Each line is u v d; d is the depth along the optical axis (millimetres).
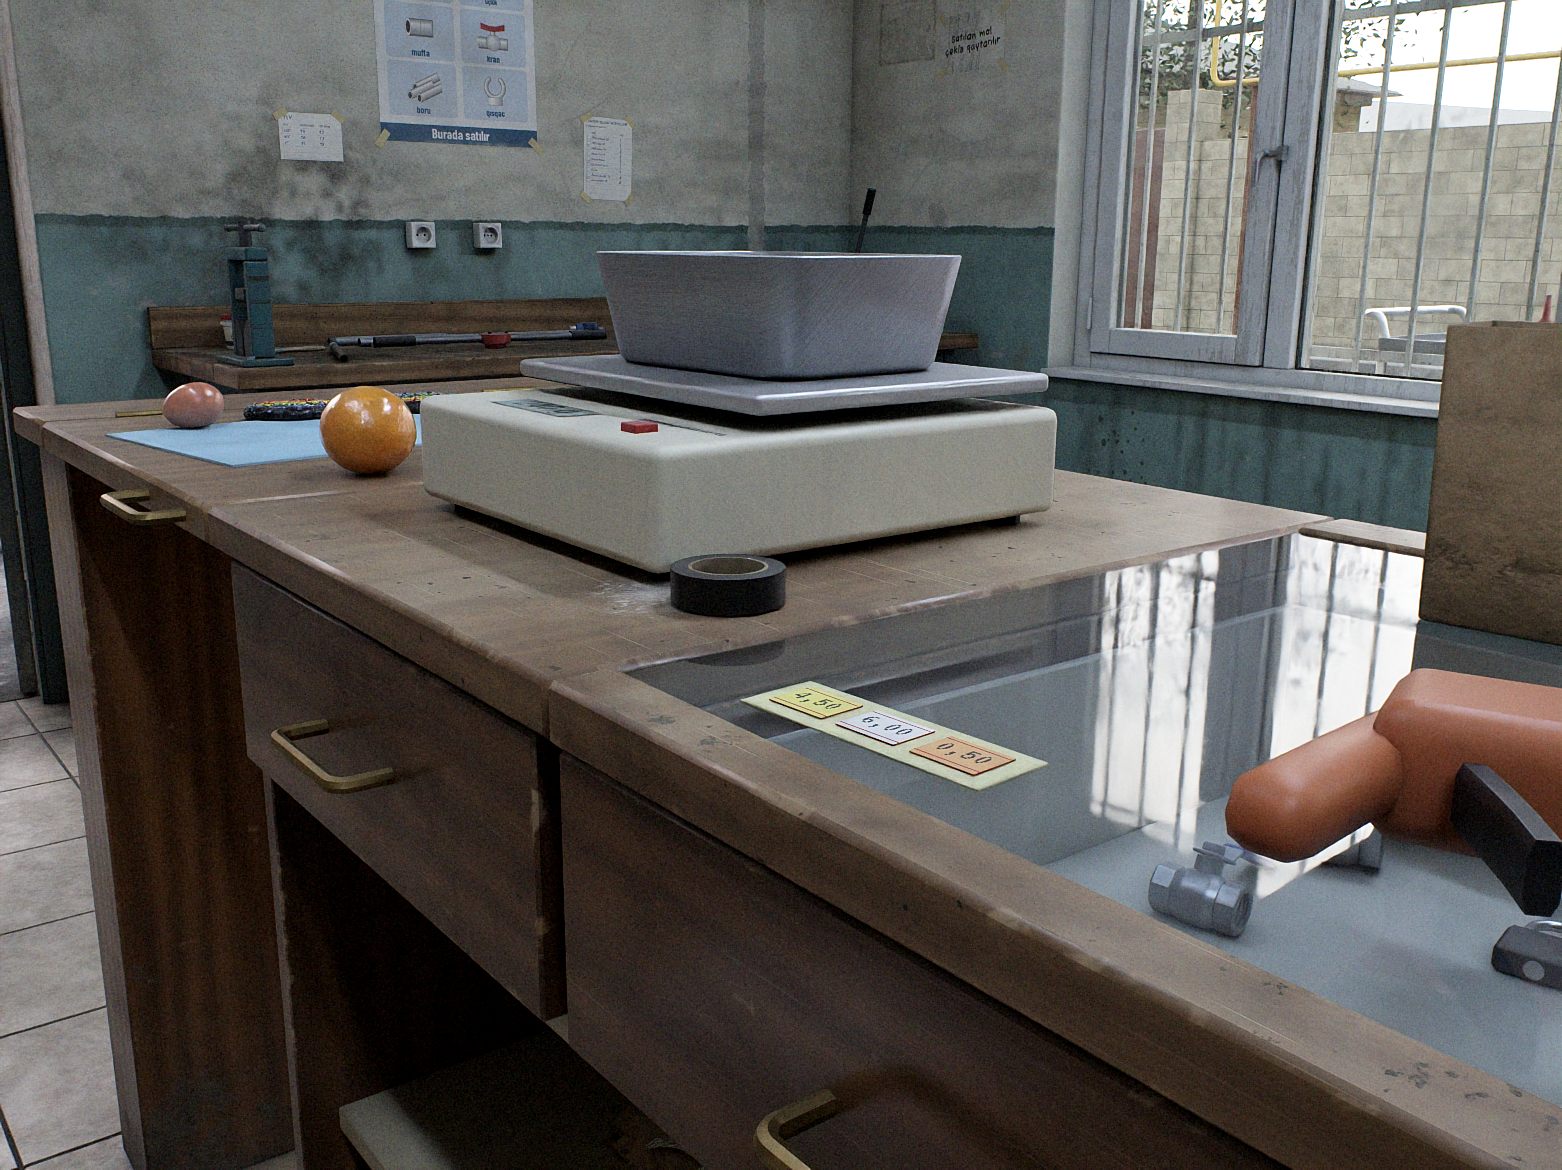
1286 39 3184
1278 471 3254
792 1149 457
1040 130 3665
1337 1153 323
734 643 669
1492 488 688
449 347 3235
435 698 715
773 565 734
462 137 3501
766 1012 512
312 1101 1090
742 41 3945
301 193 3290
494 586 765
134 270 3104
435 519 942
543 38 3582
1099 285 3694
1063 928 392
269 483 1071
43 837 2637
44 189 2966
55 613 3342
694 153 3921
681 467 749
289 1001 1063
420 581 775
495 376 3059
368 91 3339
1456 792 430
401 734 759
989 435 889
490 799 679
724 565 750
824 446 807
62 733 3182
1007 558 843
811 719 565
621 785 577
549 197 3678
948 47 3877
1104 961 375
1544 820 424
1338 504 3146
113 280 3082
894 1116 460
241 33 3142
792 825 476
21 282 3159
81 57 2960
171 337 3150
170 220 3129
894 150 4103
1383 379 3127
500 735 659
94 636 1483
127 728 1522
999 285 3854
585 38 3652
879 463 836
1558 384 659
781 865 484
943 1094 439
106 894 1590
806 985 490
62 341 3044
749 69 3977
